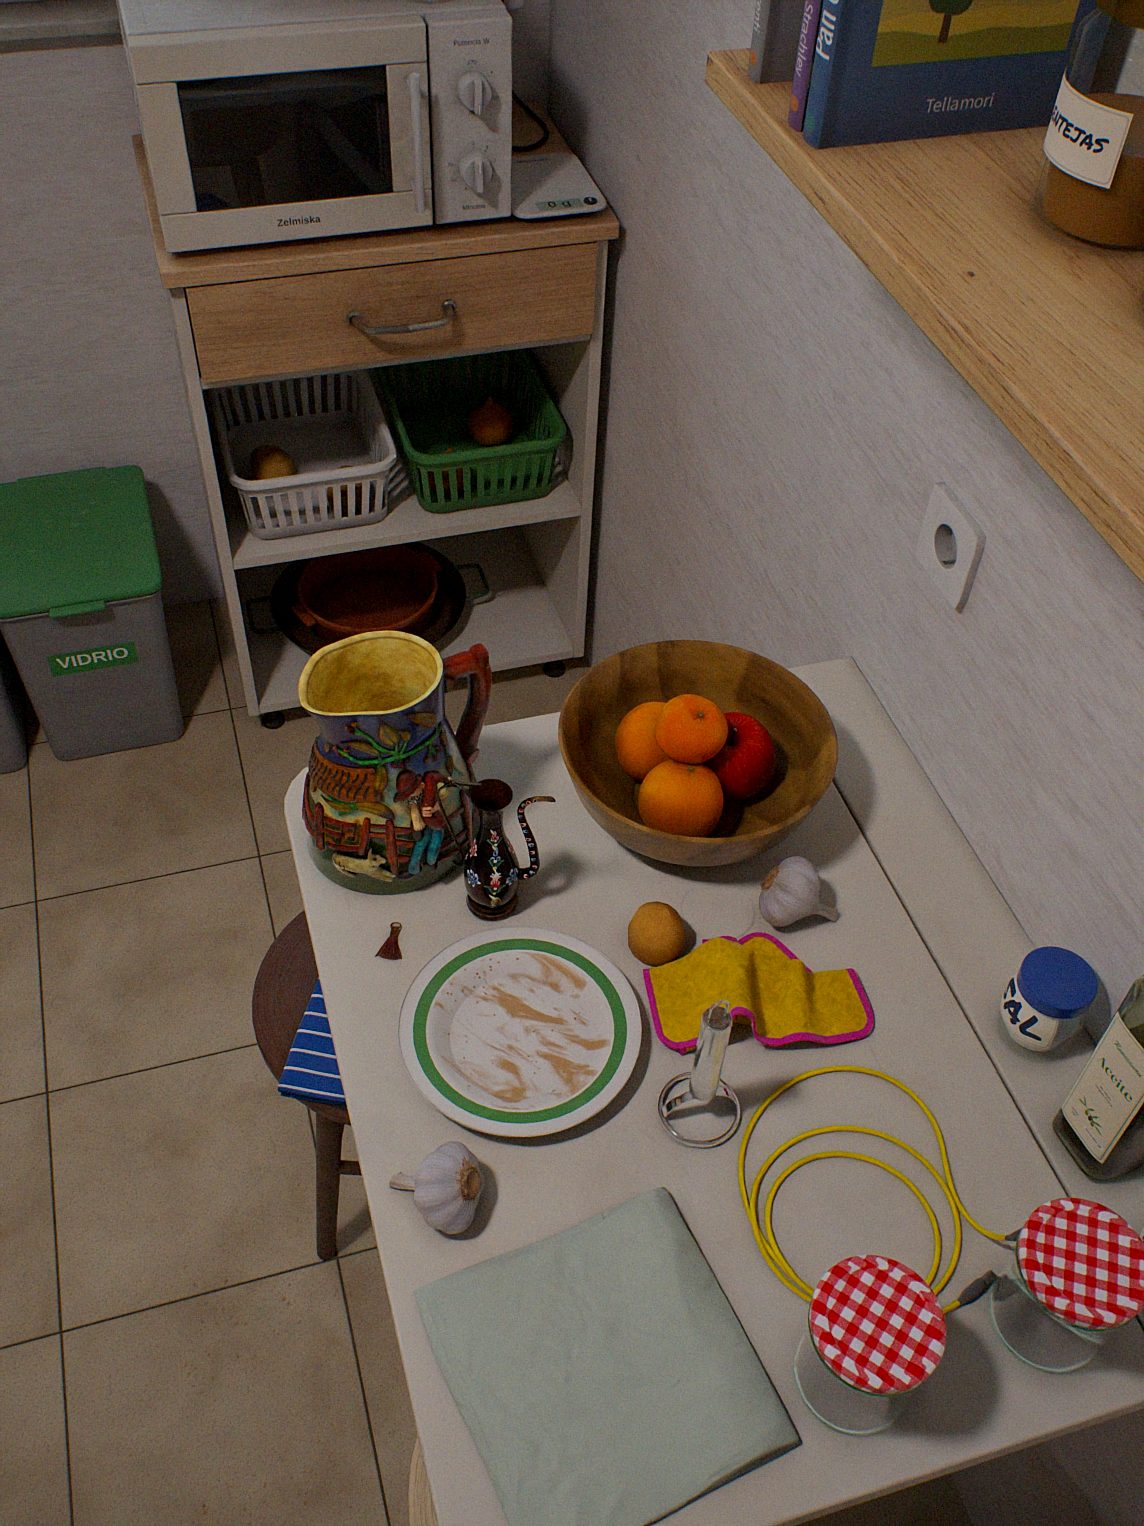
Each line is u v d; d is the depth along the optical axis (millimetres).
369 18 1633
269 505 2185
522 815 1143
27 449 2289
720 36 1490
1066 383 706
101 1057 1957
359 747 1126
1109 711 1054
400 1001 1160
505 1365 960
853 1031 1147
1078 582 1060
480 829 1155
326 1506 1582
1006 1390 965
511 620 2488
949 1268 1019
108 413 2285
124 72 1928
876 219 818
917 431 1249
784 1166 1072
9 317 2125
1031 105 900
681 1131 1089
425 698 1118
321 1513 1577
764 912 1202
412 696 1220
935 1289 1008
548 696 2473
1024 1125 1103
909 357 1238
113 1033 1983
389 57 1640
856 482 1382
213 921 2120
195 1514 1572
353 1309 1733
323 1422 1643
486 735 1368
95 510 2219
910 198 838
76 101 1937
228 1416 1643
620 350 2017
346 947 1194
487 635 2459
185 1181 1838
